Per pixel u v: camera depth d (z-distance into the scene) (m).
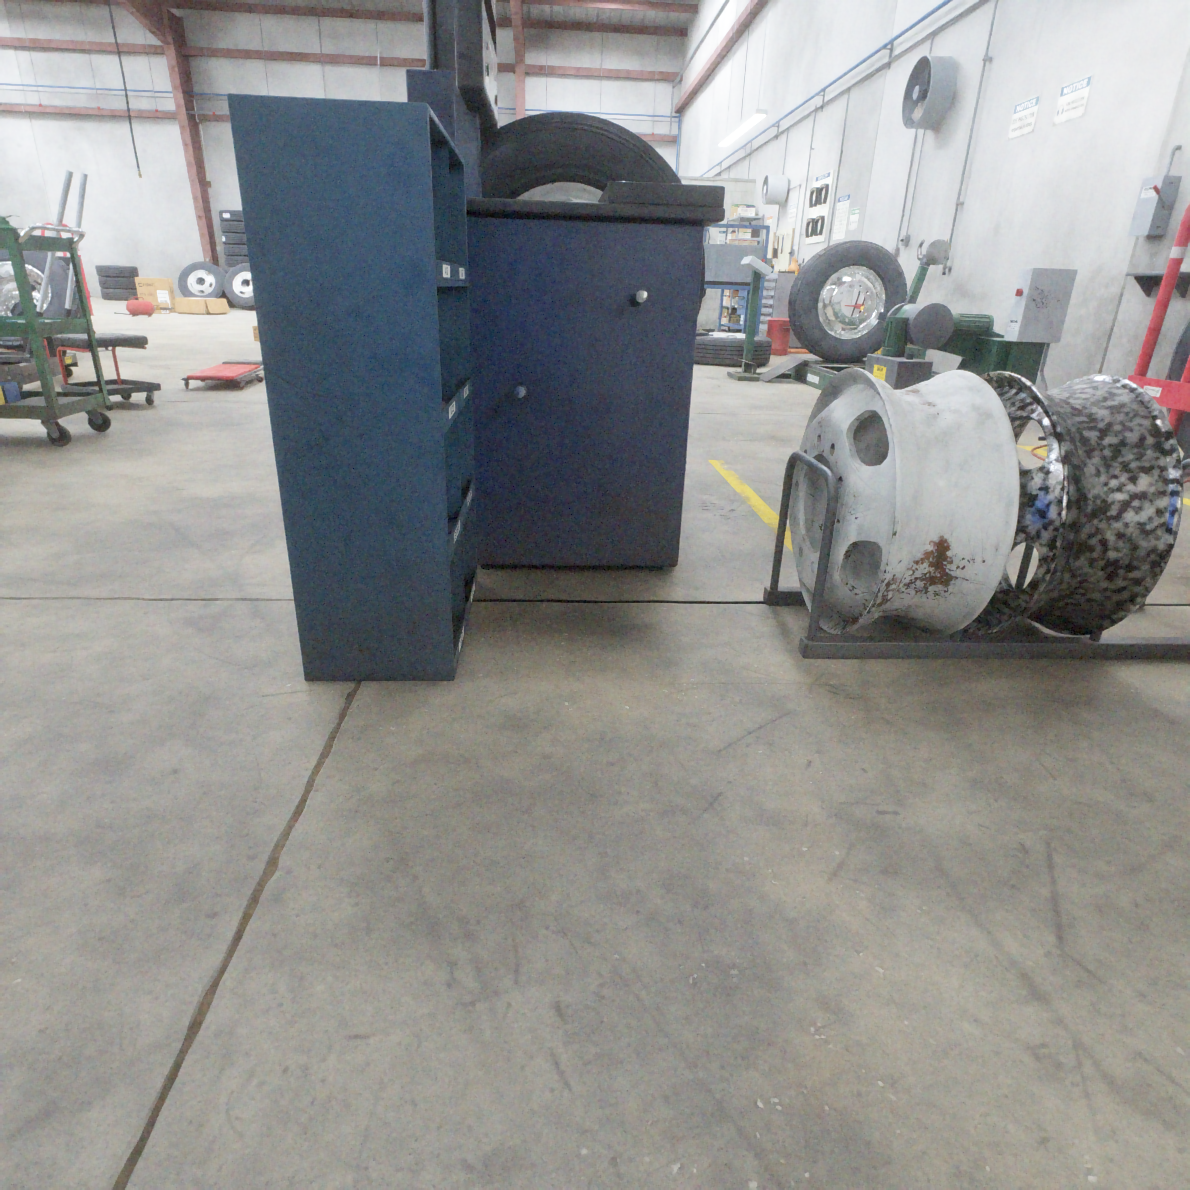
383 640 1.477
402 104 1.137
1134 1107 0.757
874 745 1.352
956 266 6.942
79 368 6.129
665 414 1.953
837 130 9.817
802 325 6.599
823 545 1.575
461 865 1.042
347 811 1.140
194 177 20.958
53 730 1.315
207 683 1.482
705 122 18.058
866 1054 0.801
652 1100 0.748
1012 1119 0.742
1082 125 5.317
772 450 3.847
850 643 1.655
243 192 1.169
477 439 1.950
